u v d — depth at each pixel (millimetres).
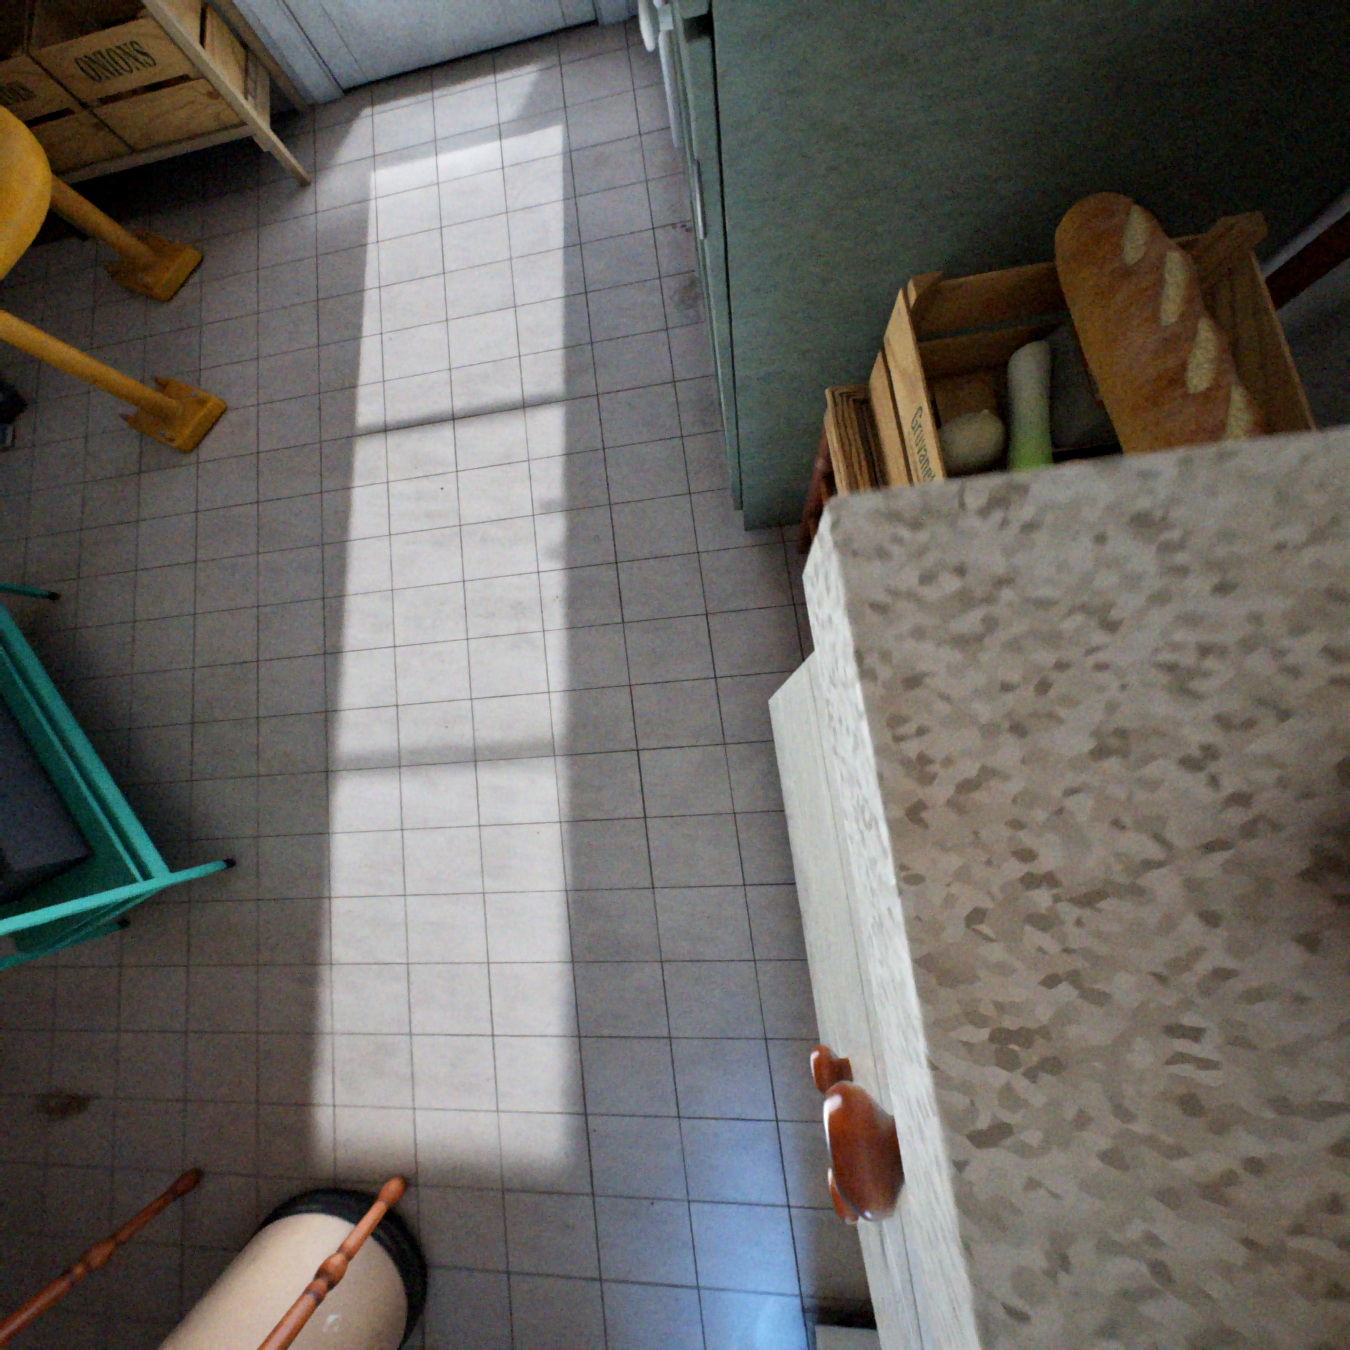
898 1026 51
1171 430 282
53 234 1313
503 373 1070
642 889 887
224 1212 922
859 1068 223
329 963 955
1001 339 408
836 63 270
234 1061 958
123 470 1192
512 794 945
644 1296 803
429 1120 889
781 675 900
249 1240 862
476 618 1004
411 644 1018
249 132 1111
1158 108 302
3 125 817
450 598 1019
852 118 295
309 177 1220
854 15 252
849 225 361
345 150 1221
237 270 1222
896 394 392
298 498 1107
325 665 1042
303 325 1169
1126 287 292
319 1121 918
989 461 399
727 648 921
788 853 859
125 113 1071
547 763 943
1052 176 337
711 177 323
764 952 844
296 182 1231
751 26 253
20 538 1212
